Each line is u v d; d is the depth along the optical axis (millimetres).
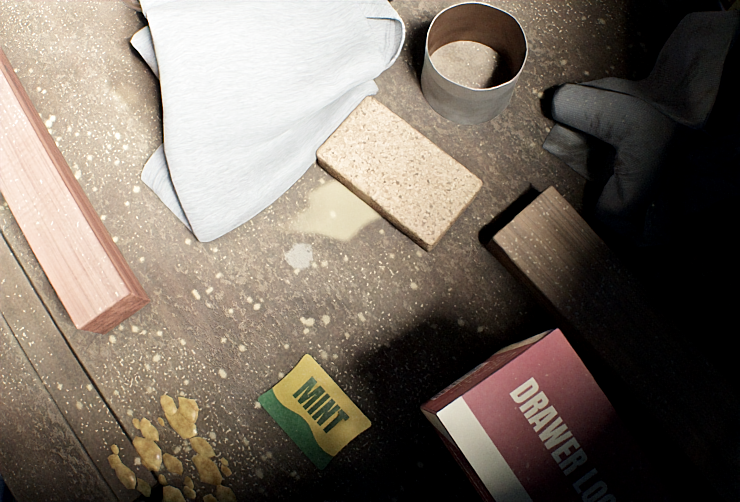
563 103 464
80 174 492
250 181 457
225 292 469
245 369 457
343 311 464
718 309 455
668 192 453
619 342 424
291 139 463
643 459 297
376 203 454
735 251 464
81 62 513
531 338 353
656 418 412
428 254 471
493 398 306
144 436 448
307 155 456
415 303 464
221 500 436
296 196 483
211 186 457
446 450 442
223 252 476
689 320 455
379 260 471
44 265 431
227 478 442
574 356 309
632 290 431
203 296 469
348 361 457
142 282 473
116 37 517
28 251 481
